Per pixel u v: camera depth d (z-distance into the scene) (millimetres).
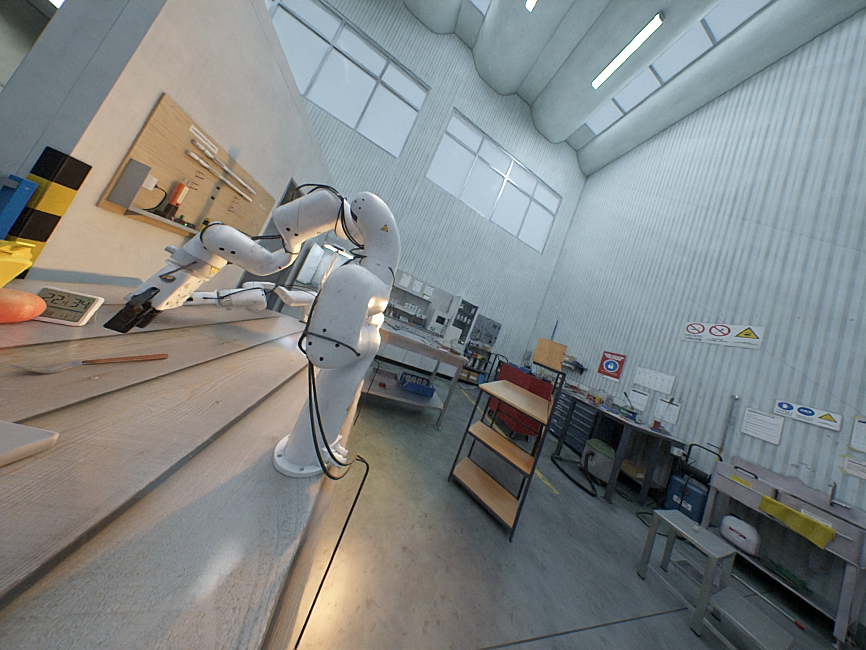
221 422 396
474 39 4386
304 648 568
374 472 1239
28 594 168
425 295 4264
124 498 244
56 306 478
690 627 1068
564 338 4506
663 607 1125
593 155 5385
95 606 175
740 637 1133
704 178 3322
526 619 830
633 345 3308
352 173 3861
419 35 4167
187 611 189
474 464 1621
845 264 2000
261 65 1413
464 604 798
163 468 288
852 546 1380
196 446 335
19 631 154
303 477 354
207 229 439
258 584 221
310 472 359
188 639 177
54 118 821
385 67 3995
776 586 1729
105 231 1025
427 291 4446
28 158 804
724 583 1207
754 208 2694
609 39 3503
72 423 297
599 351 3743
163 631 176
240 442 372
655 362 2989
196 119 1190
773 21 2890
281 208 427
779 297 2265
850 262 1982
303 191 2497
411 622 696
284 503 305
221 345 679
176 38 985
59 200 852
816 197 2297
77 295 496
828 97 2501
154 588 194
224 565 224
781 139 2720
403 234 4232
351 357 332
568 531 1400
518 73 4432
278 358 749
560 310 4903
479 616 781
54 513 213
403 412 2119
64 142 832
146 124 1002
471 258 4778
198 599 198
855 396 1740
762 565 1662
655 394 2858
